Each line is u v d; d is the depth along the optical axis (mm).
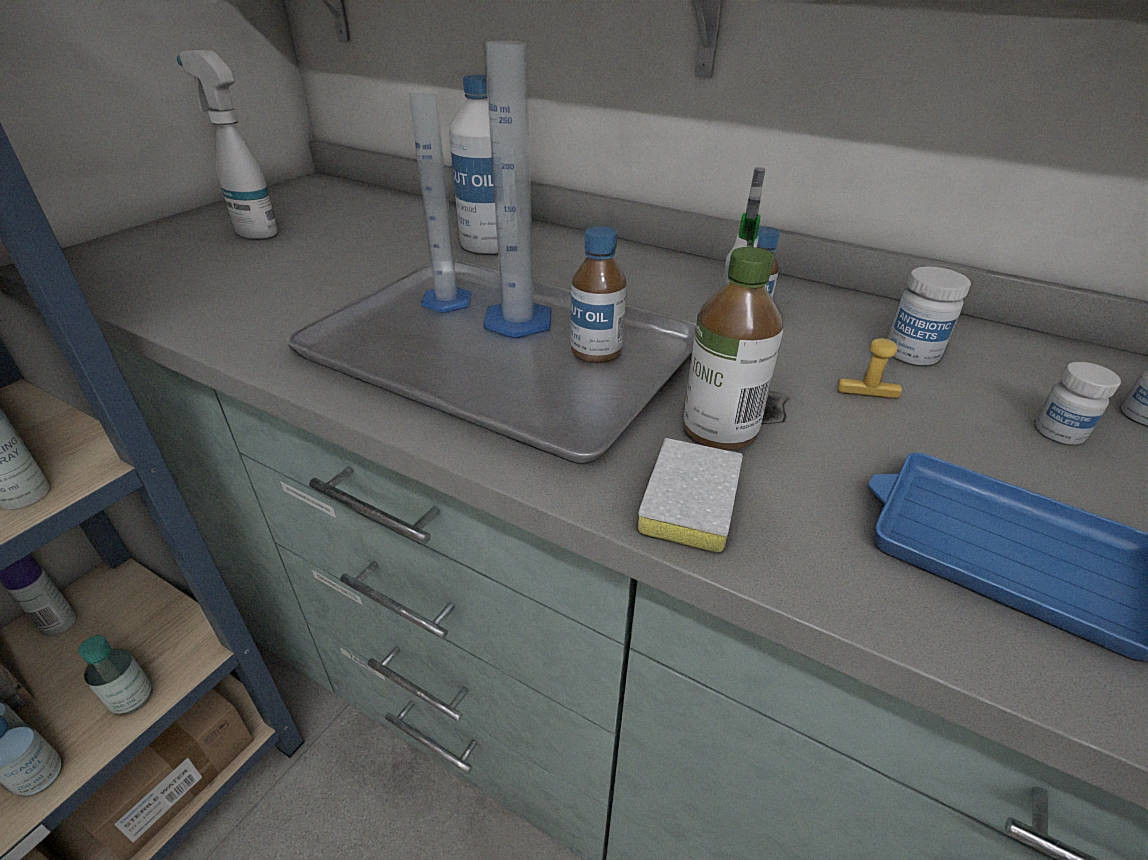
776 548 504
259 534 999
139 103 1004
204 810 1089
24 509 734
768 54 812
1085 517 515
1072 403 596
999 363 740
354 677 1130
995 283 801
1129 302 741
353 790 1199
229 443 876
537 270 931
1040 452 607
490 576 704
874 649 432
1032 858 505
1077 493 561
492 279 877
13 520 719
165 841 1037
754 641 538
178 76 1041
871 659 434
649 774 758
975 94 728
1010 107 718
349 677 1144
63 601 1053
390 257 962
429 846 1126
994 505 542
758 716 590
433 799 1188
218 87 891
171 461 1030
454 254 975
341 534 845
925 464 572
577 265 948
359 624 982
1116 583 476
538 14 933
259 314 808
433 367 705
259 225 998
